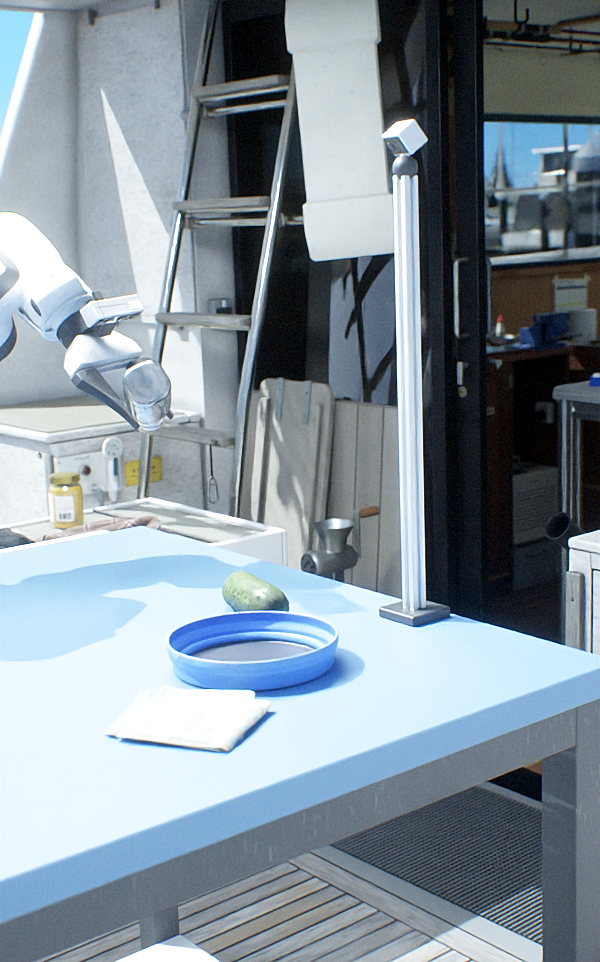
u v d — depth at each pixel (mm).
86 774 1167
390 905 2743
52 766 1187
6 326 1843
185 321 3429
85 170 4121
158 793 1123
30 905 1001
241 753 1201
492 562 4837
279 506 3704
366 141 3059
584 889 1441
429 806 3183
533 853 2932
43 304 1744
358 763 1192
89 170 4085
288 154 3249
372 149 3059
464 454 3305
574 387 3679
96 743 1236
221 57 3723
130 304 1788
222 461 3908
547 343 4884
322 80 3059
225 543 2796
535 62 5346
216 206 3381
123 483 3708
